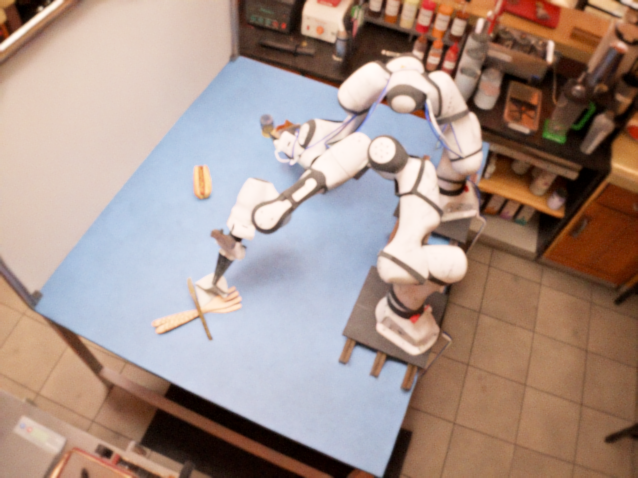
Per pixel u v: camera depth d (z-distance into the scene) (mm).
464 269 1404
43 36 1281
